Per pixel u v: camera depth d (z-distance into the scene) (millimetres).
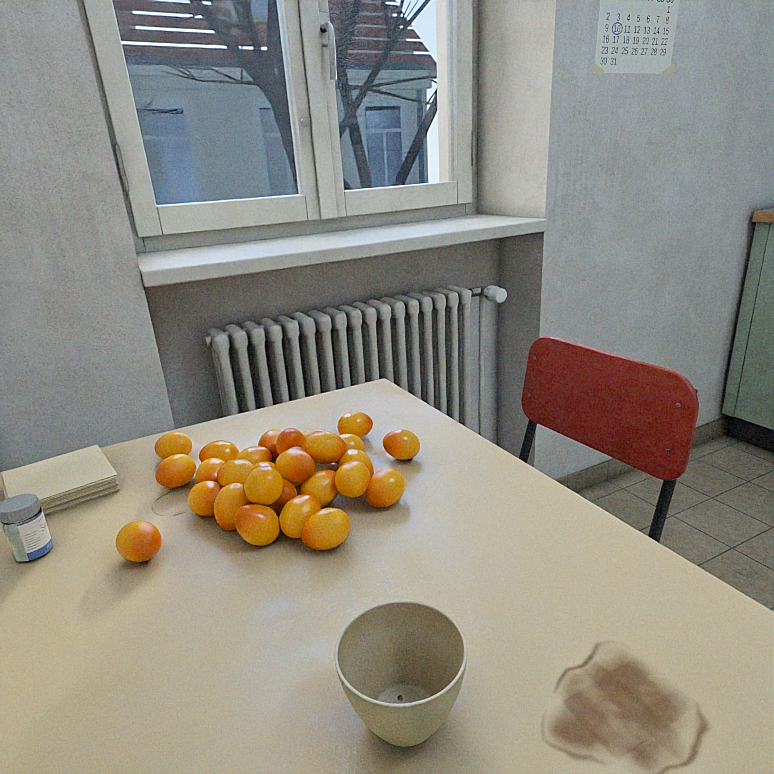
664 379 967
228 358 1401
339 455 783
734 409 2313
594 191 1718
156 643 550
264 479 665
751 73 1877
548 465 1994
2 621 593
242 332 1403
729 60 1814
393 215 1782
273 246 1446
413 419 982
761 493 2031
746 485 2082
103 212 1137
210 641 547
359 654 469
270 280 1537
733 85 1856
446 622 464
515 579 600
